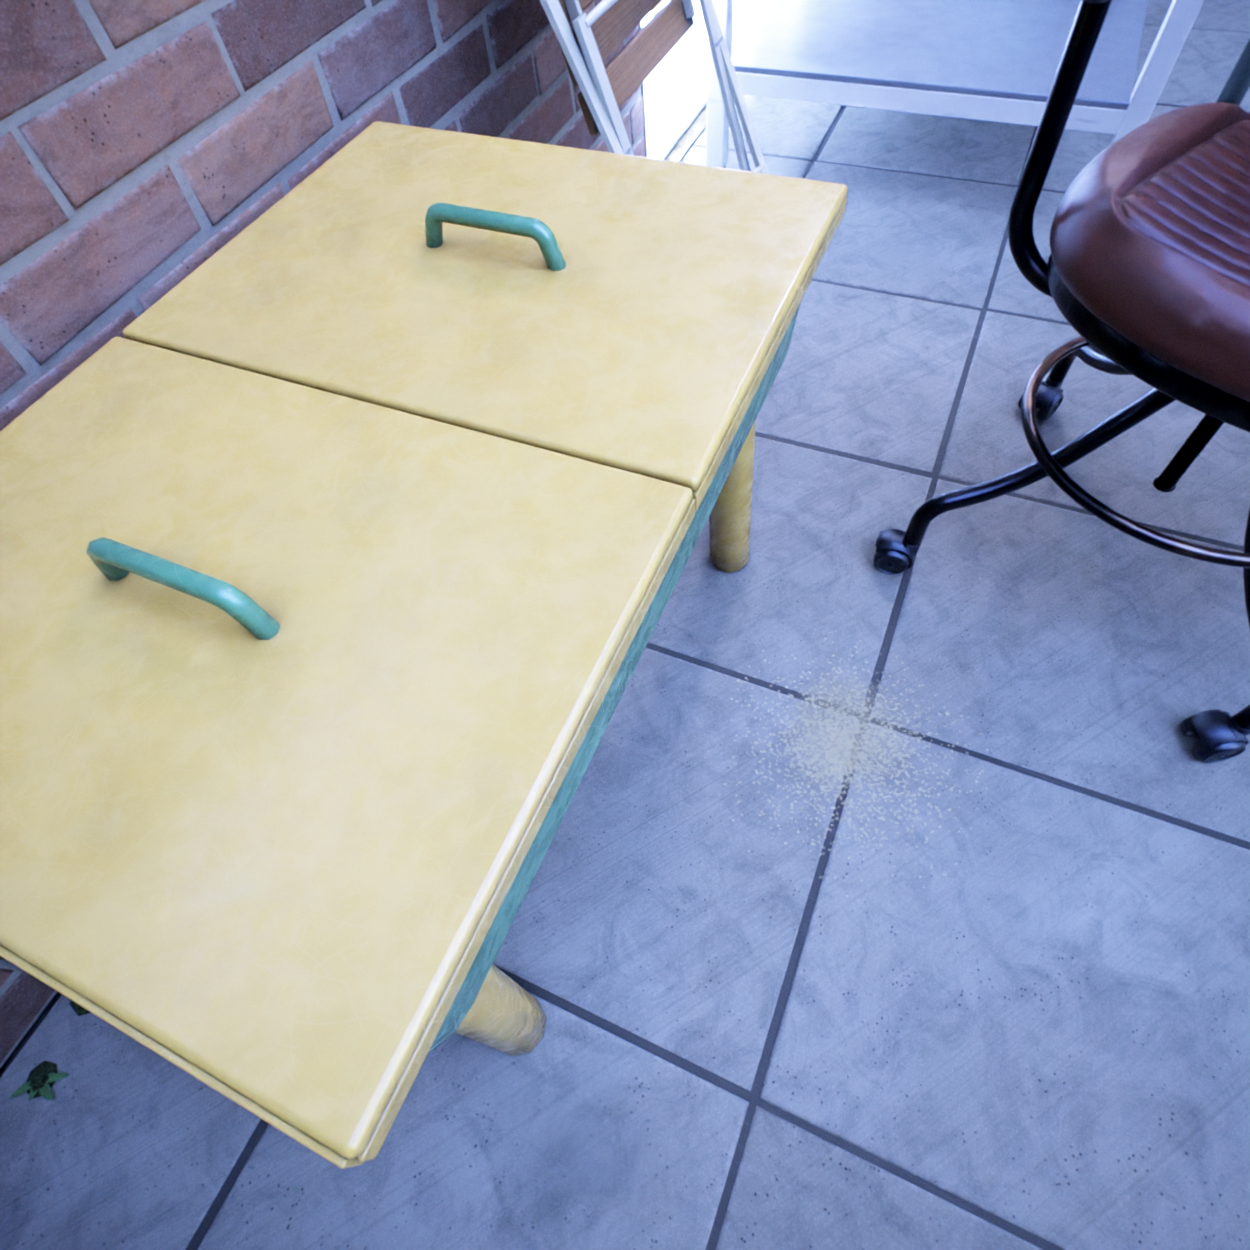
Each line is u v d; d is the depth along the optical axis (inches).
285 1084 12.91
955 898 33.22
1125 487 45.24
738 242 25.90
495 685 16.95
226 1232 28.70
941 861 34.13
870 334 54.91
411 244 27.47
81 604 19.21
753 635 41.54
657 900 34.21
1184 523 43.46
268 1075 13.01
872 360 53.33
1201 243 27.07
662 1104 29.85
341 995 13.63
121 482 21.62
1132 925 32.10
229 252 28.15
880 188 65.56
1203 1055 29.38
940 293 56.86
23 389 25.25
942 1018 30.74
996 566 42.79
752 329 23.23
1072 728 37.16
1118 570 42.01
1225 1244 26.33
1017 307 55.34
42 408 23.81
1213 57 74.07
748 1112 29.57
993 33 60.13
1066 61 27.64
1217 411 26.86
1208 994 30.50
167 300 26.68
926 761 36.77
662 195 27.99
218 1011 13.64
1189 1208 26.92
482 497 20.19
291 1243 28.36
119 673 17.93
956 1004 30.98
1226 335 25.26
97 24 24.03
